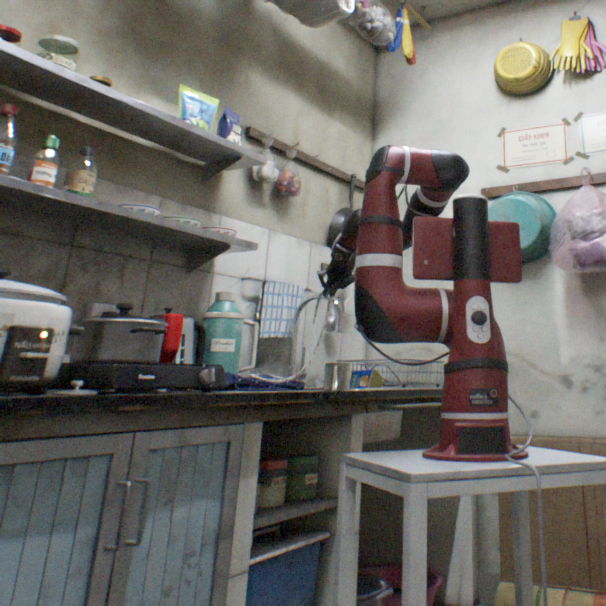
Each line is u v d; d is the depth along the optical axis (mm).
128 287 1813
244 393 1406
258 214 2365
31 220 1599
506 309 2618
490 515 2371
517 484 1129
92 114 1764
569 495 2207
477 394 1274
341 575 1243
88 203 1547
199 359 1846
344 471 1312
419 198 1691
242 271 2227
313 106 2802
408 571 1003
